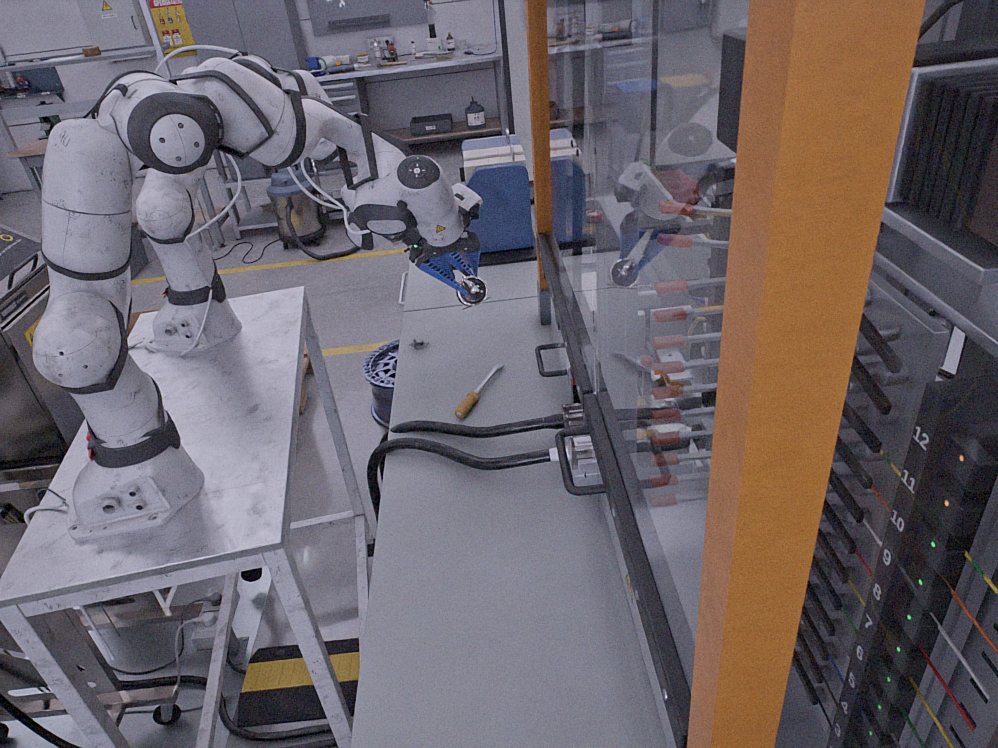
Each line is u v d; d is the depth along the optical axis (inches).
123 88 36.47
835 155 10.57
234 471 49.76
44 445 71.67
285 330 67.50
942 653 26.67
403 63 251.28
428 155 276.31
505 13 184.03
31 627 43.24
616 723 33.40
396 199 47.16
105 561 43.48
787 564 15.34
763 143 11.04
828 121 10.30
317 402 134.29
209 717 69.76
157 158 35.94
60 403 71.40
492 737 33.45
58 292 40.85
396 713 35.00
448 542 44.44
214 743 77.86
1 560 61.66
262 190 259.25
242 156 41.59
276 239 213.24
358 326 159.16
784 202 10.92
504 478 49.03
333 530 104.40
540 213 58.15
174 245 60.79
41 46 266.79
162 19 262.91
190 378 61.58
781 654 17.04
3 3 258.68
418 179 46.01
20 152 193.48
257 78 39.85
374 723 34.68
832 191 10.87
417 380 61.03
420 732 34.04
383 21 267.30
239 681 84.21
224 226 228.78
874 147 10.53
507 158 78.35
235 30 250.26
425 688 36.00
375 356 128.10
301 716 79.17
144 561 43.12
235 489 48.06
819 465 13.85
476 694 35.42
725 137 13.11
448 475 49.93
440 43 267.02
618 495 31.80
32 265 70.71
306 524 91.74
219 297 65.88
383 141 48.98
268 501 46.65
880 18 9.59
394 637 38.82
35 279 70.67
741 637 16.61
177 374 62.43
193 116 36.00
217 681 73.15
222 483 48.76
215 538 44.19
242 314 71.53
